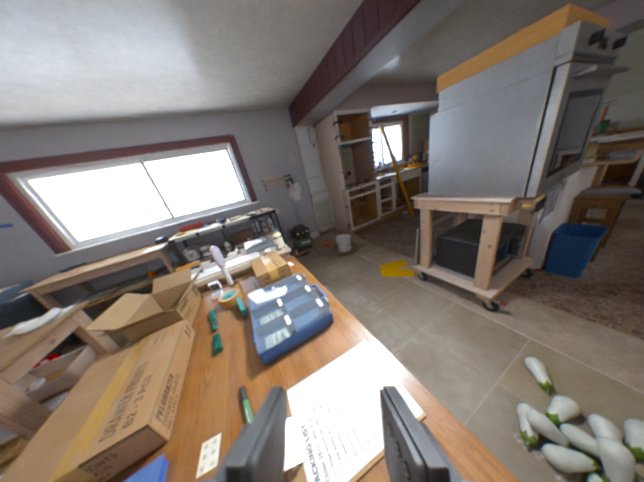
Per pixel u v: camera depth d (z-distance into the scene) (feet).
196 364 2.129
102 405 1.600
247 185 9.805
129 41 3.964
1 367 2.397
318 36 5.117
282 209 11.097
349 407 1.429
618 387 2.888
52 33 3.449
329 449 1.239
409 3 3.532
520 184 3.265
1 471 3.194
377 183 11.333
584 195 5.138
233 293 3.098
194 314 3.000
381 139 13.427
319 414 1.430
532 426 2.512
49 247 7.113
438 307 5.041
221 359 2.118
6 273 6.786
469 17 5.824
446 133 3.974
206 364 2.099
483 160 3.593
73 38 3.629
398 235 9.999
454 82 3.584
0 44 3.429
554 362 3.358
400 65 7.955
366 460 1.158
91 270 6.351
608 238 5.627
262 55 5.349
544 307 4.378
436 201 4.629
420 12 3.768
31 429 2.497
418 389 1.449
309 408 1.480
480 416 2.923
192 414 1.639
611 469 2.083
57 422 1.548
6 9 2.940
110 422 1.451
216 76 5.808
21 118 5.633
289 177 10.726
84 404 1.650
